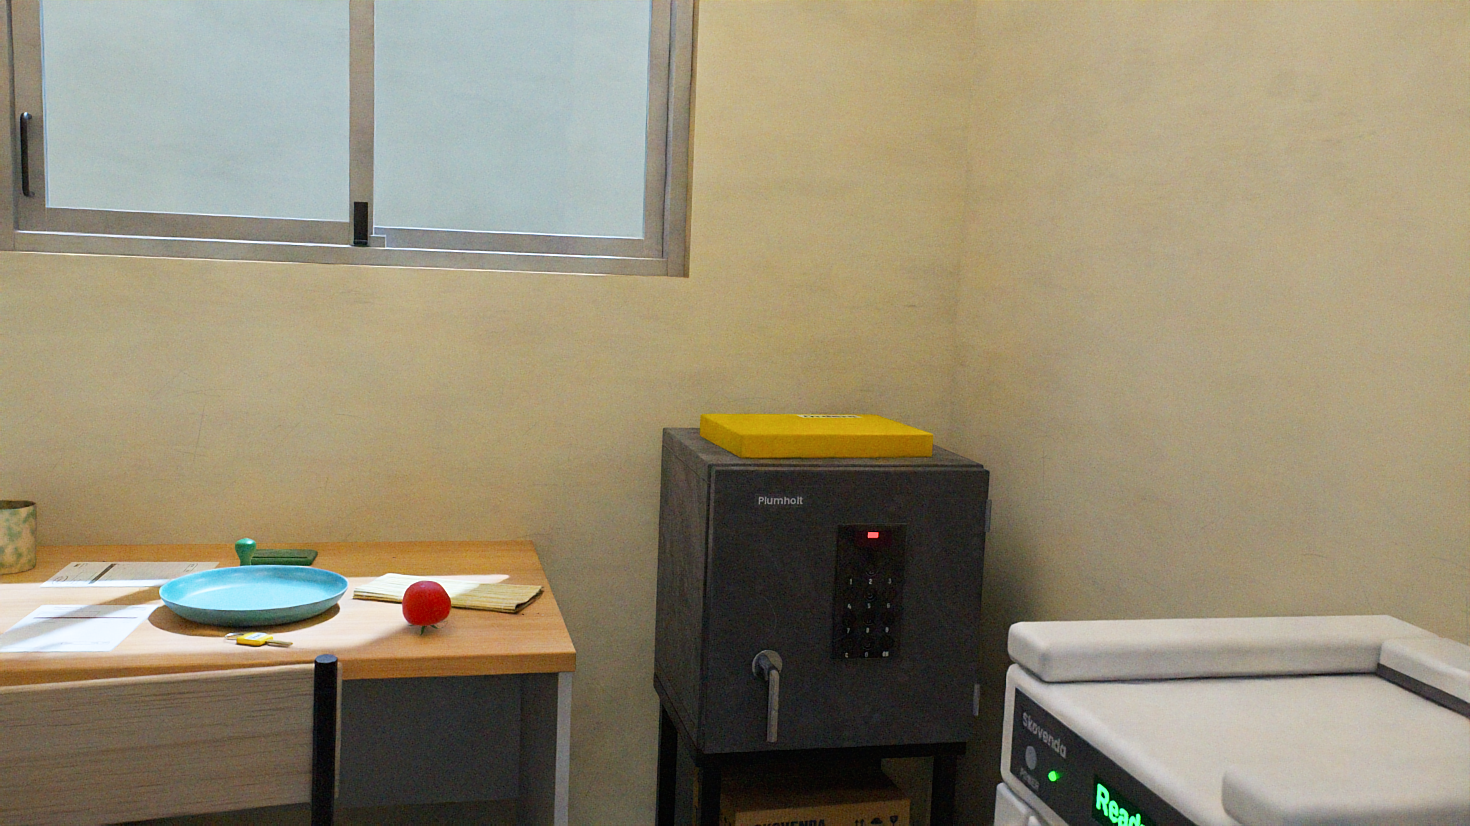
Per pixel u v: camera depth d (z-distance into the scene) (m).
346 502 2.338
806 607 2.097
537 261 2.406
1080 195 2.086
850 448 2.174
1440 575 1.361
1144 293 1.902
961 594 2.153
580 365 2.398
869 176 2.472
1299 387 1.573
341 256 2.330
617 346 2.408
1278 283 1.613
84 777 1.346
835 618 2.104
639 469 2.447
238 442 2.285
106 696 1.334
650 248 2.499
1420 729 1.081
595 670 2.478
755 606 2.078
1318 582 1.538
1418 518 1.390
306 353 2.290
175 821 2.344
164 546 2.256
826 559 2.094
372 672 1.727
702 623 2.096
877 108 2.458
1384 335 1.440
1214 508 1.733
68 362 2.210
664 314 2.420
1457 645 1.194
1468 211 1.332
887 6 2.438
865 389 2.524
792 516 2.072
